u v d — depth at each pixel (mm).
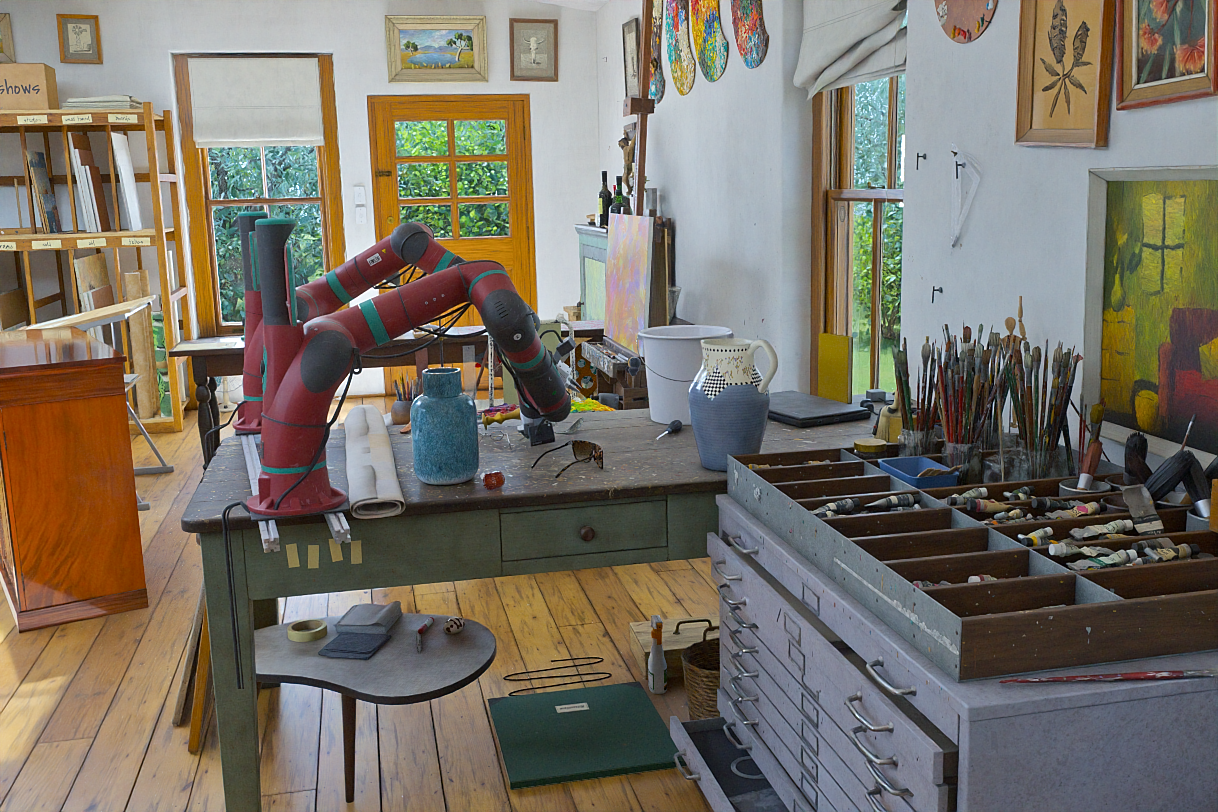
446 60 7993
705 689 2975
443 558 2701
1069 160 2901
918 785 1757
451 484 2787
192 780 2956
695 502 2809
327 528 2631
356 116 7960
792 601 2376
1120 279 2684
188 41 7654
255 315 3292
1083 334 2787
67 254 7732
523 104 8183
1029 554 2018
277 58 7846
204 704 3117
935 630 1775
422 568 2695
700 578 4358
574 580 4372
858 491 2529
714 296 5870
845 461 2671
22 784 2957
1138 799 1738
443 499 2667
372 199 8084
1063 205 2937
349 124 7960
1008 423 3256
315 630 3043
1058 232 2965
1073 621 1740
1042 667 1743
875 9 3990
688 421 3404
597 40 8185
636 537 2794
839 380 3674
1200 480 2217
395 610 3162
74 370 3955
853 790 2078
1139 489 2231
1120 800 1731
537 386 2796
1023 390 2528
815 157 4810
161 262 7064
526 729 3150
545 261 8414
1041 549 2022
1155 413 2605
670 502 2796
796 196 4872
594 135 8327
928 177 3612
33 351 4204
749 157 5222
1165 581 1925
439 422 2734
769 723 2512
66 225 7699
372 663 2883
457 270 2688
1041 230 3037
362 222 8074
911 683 1821
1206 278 2411
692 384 2861
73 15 7449
